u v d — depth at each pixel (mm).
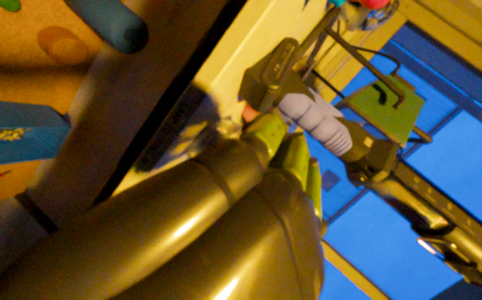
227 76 158
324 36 362
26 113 524
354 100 299
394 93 279
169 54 619
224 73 149
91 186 758
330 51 504
